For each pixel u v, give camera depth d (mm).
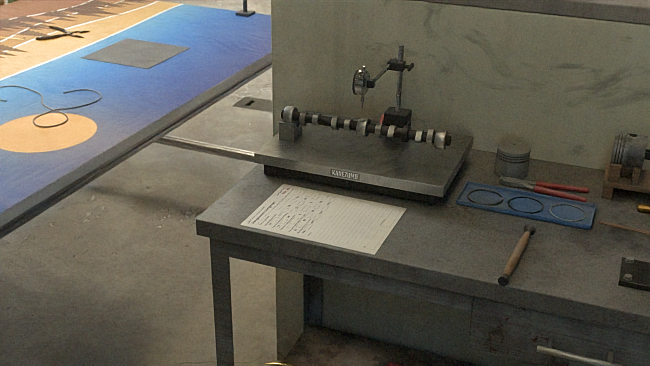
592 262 1571
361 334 2441
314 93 2160
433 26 1964
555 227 1694
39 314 2819
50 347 2656
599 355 1505
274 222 1693
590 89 1888
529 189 1853
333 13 2046
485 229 1682
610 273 1536
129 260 3146
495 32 1914
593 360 1467
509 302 1506
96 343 2679
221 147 3604
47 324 2768
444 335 2330
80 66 2640
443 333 2328
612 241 1645
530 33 1885
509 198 1804
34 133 2134
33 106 2311
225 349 1858
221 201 1776
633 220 1727
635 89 1850
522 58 1916
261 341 2702
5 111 2272
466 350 2323
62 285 2983
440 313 2304
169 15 3234
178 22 3142
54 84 2480
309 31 2091
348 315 2429
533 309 1516
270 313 2845
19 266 3095
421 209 1757
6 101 2341
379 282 1621
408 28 1989
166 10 3304
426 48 1994
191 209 3529
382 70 1869
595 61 1857
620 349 1484
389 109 1978
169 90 2448
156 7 3345
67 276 3037
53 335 2714
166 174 3840
